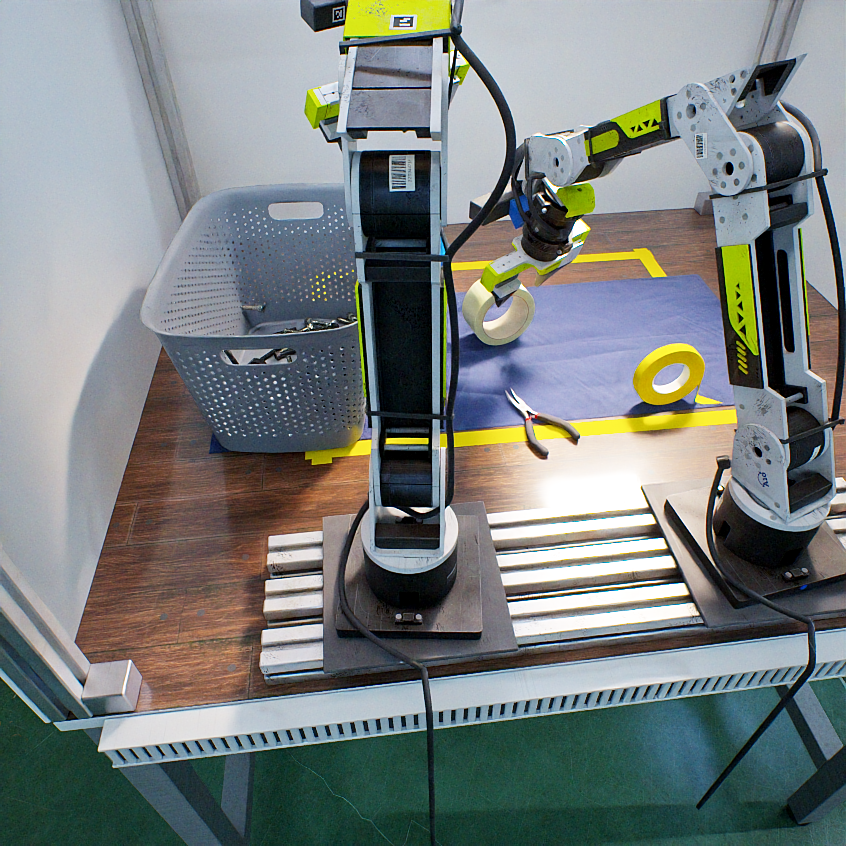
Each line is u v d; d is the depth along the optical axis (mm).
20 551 606
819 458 642
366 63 415
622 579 704
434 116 383
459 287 1196
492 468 865
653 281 1197
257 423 835
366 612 644
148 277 1042
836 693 1482
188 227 909
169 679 661
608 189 1367
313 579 697
